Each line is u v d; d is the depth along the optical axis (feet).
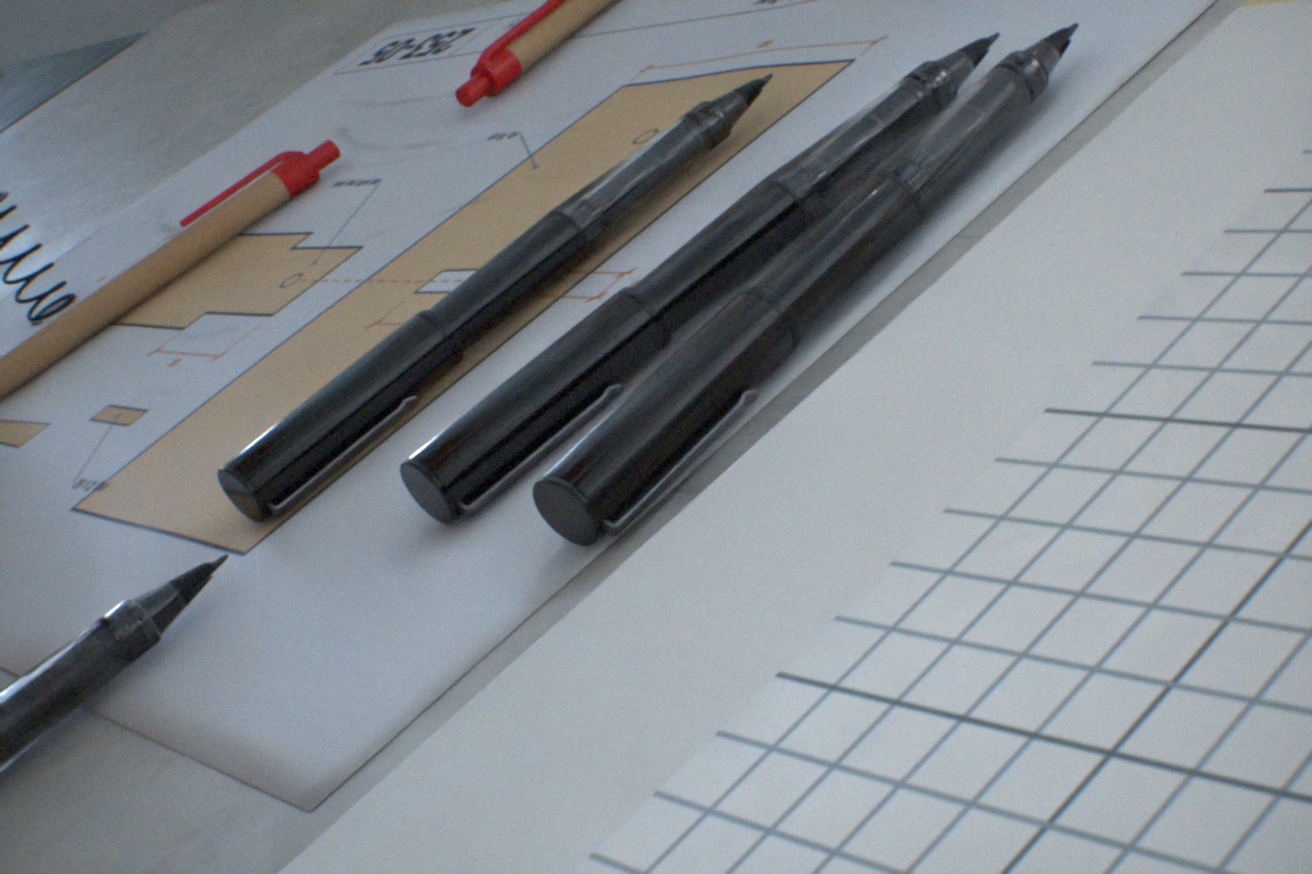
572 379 1.242
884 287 1.218
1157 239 0.959
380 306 1.628
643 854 0.735
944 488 0.861
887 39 1.599
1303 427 0.764
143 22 5.448
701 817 0.738
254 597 1.269
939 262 1.213
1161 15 1.376
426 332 1.411
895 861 0.668
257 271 1.887
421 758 0.876
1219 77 1.081
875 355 0.995
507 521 1.191
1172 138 1.044
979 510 0.824
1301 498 0.728
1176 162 1.019
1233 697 0.656
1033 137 1.303
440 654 1.092
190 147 2.511
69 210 2.546
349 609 1.191
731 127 1.556
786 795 0.725
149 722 1.189
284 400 1.548
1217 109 1.048
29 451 1.754
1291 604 0.681
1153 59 1.321
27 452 1.755
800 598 0.842
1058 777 0.664
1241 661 0.669
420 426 1.377
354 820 0.858
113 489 1.564
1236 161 0.988
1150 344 0.870
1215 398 0.810
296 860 0.852
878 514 0.869
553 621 1.067
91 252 2.284
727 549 0.904
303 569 1.270
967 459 0.872
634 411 1.125
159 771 1.132
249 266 1.915
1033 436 0.852
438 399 1.403
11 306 2.253
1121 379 0.857
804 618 0.828
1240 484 0.753
